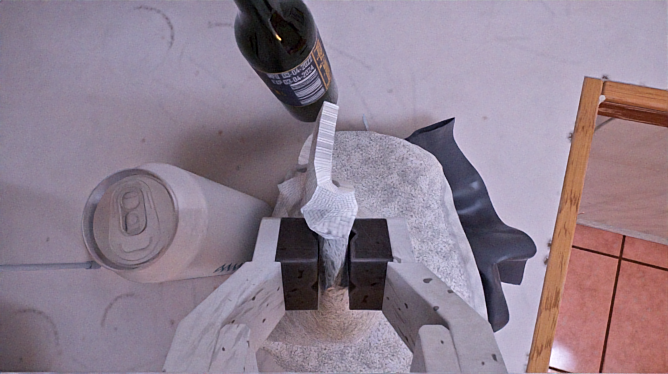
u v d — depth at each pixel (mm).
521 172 340
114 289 382
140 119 410
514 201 337
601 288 1129
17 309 396
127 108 414
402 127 364
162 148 400
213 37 412
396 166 289
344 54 385
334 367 284
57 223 405
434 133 321
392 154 291
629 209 840
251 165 381
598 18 352
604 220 1007
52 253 400
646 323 1097
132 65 422
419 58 372
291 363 290
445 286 84
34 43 448
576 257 1152
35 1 458
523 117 348
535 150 341
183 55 414
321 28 394
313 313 136
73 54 437
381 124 367
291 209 119
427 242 299
